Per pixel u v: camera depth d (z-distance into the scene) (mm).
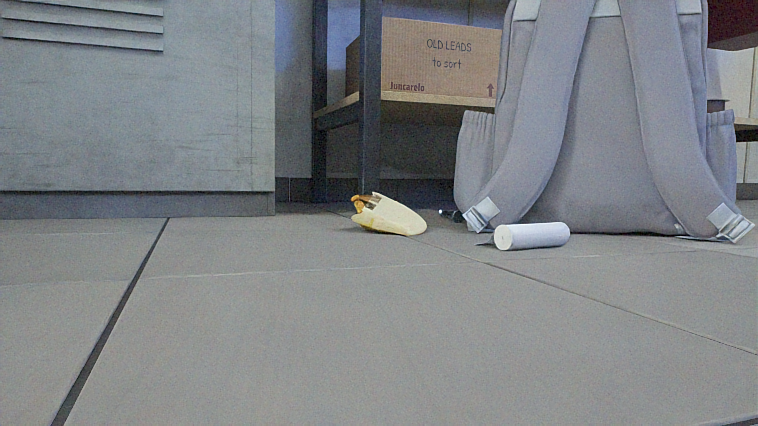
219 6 931
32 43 840
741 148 2067
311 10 1439
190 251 576
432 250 616
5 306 342
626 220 785
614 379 238
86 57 868
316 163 1420
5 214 866
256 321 318
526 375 241
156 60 905
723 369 253
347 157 1514
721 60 1986
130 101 897
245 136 968
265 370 242
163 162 924
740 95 2038
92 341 278
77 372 237
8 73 833
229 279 436
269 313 336
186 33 917
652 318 345
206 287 405
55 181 869
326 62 1404
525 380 236
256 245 630
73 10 855
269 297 378
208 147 947
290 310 344
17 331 292
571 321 330
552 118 767
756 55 2038
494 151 822
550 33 771
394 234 763
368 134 999
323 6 1387
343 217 1026
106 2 870
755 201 1977
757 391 228
